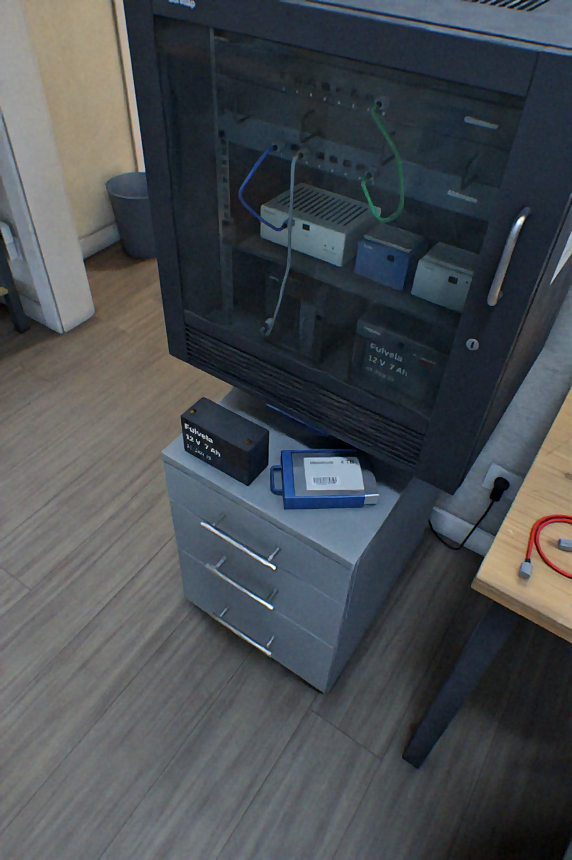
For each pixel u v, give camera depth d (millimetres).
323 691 1357
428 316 915
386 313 1028
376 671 1446
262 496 1053
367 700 1397
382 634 1512
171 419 2019
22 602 1534
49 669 1418
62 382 2127
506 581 749
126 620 1511
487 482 1515
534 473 878
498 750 1334
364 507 1045
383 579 1366
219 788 1259
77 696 1377
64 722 1337
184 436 1088
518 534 800
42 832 1194
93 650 1454
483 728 1365
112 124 2548
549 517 817
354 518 1028
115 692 1387
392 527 1141
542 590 743
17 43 1709
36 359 2209
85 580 1584
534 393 1298
